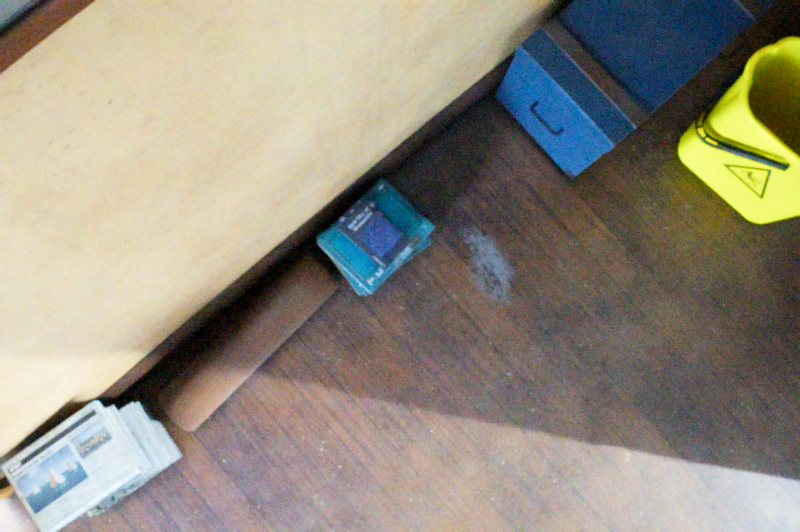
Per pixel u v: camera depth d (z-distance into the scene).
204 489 1.754
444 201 1.902
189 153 0.867
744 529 1.801
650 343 1.868
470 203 1.904
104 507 1.636
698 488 1.813
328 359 1.821
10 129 0.553
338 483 1.773
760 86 1.794
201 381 1.681
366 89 1.180
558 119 1.719
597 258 1.898
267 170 1.158
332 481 1.773
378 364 1.825
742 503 1.812
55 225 0.756
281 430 1.787
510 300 1.868
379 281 1.719
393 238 1.672
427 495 1.779
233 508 1.750
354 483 1.775
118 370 1.570
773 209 1.777
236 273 1.639
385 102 1.336
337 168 1.502
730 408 1.851
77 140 0.646
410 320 1.847
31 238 0.737
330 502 1.765
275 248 1.709
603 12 1.621
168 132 0.775
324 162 1.382
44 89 0.544
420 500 1.776
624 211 1.922
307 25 0.805
